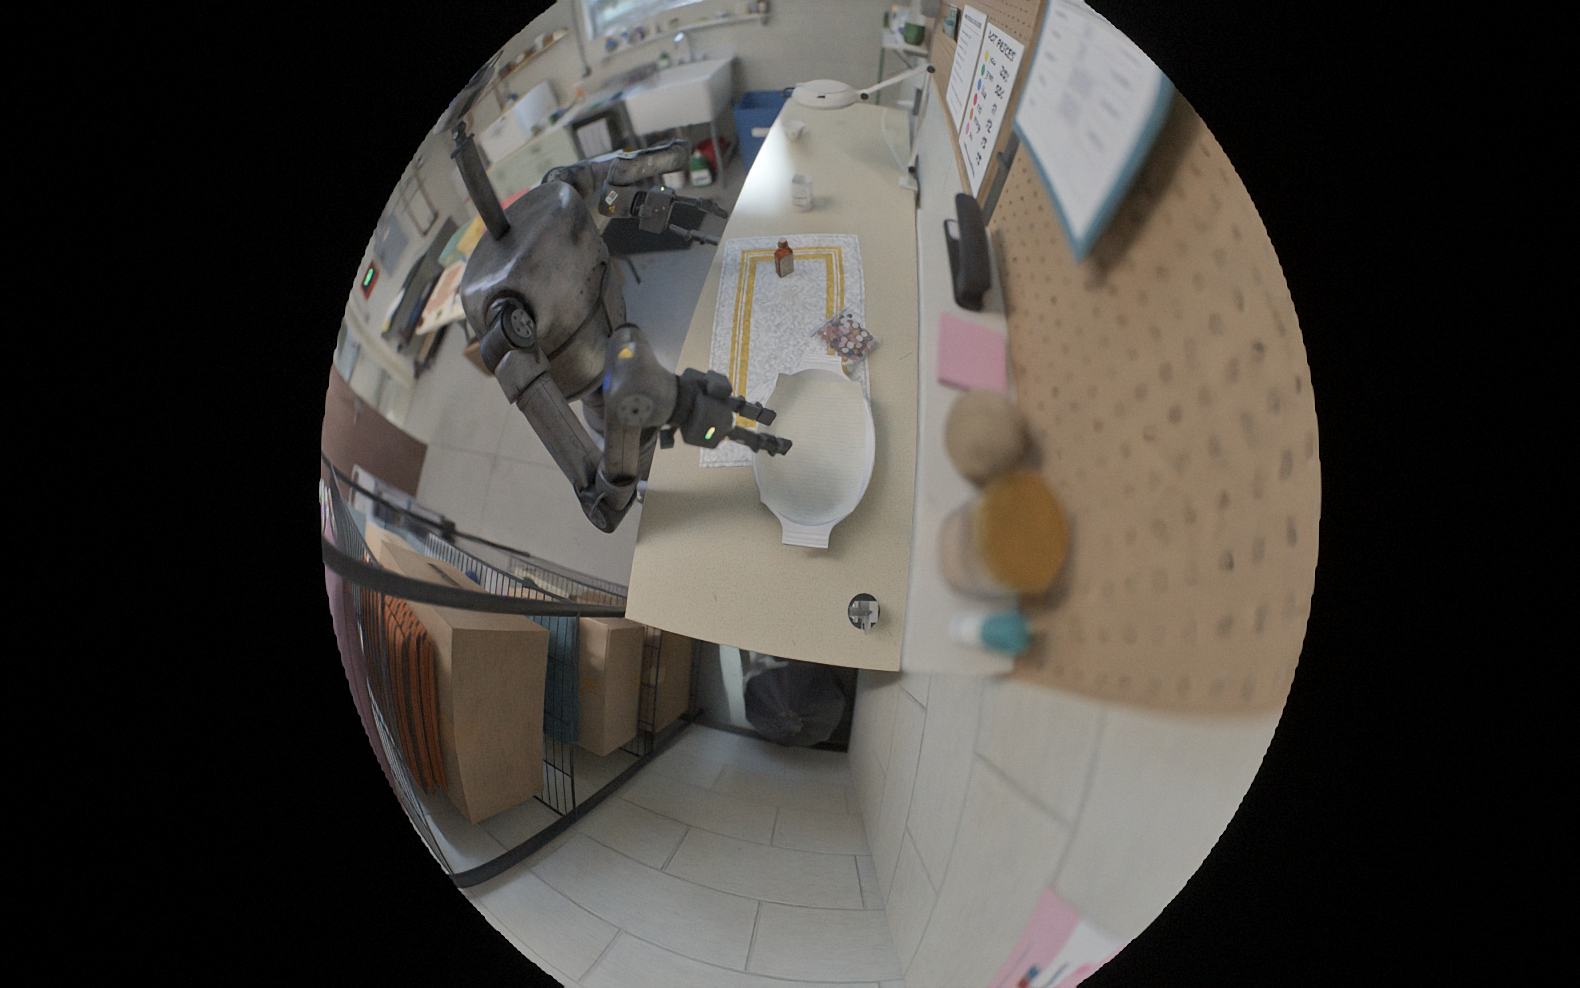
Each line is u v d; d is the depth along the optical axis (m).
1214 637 0.084
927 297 0.374
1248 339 0.063
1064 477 0.251
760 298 0.858
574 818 0.455
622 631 0.838
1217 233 0.063
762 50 1.487
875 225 0.941
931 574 0.305
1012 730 0.284
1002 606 0.298
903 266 0.901
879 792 0.715
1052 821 0.178
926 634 0.293
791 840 0.675
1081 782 0.167
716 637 0.678
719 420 0.484
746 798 0.845
